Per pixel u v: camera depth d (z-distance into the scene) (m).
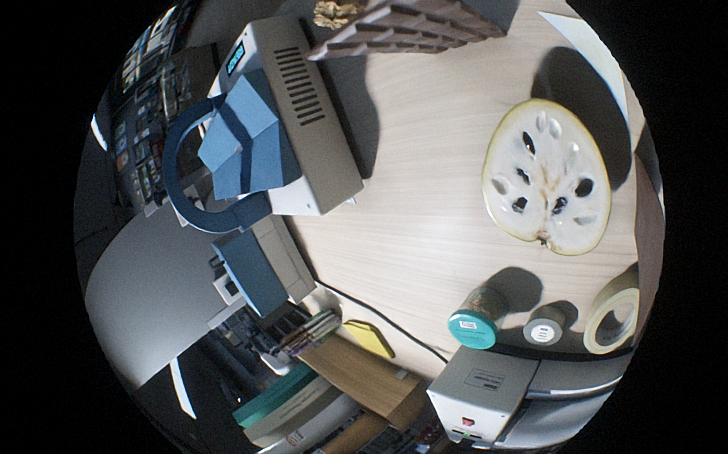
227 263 0.437
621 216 0.110
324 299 0.619
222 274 0.642
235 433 2.501
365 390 0.516
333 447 0.395
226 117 0.264
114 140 3.179
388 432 3.854
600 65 0.058
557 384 0.168
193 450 0.583
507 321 0.258
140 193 4.286
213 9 1.763
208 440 1.339
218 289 0.624
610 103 0.076
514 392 0.201
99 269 0.288
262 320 4.538
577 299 0.175
